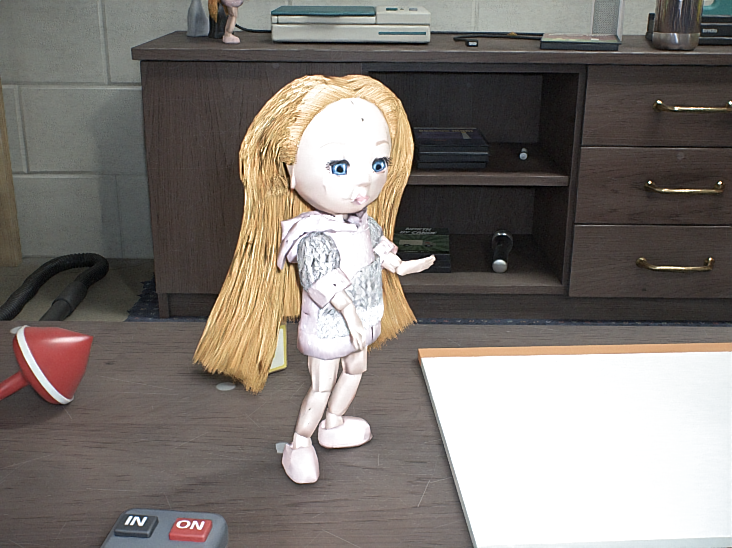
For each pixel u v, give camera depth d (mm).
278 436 511
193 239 1727
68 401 538
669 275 1748
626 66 1621
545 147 1951
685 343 640
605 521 426
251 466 480
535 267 1880
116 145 2073
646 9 1975
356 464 483
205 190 1696
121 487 460
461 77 1992
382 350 624
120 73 2022
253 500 450
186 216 1712
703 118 1651
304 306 452
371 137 422
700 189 1651
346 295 433
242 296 455
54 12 1980
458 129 1923
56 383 524
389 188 474
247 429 518
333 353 448
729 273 1746
